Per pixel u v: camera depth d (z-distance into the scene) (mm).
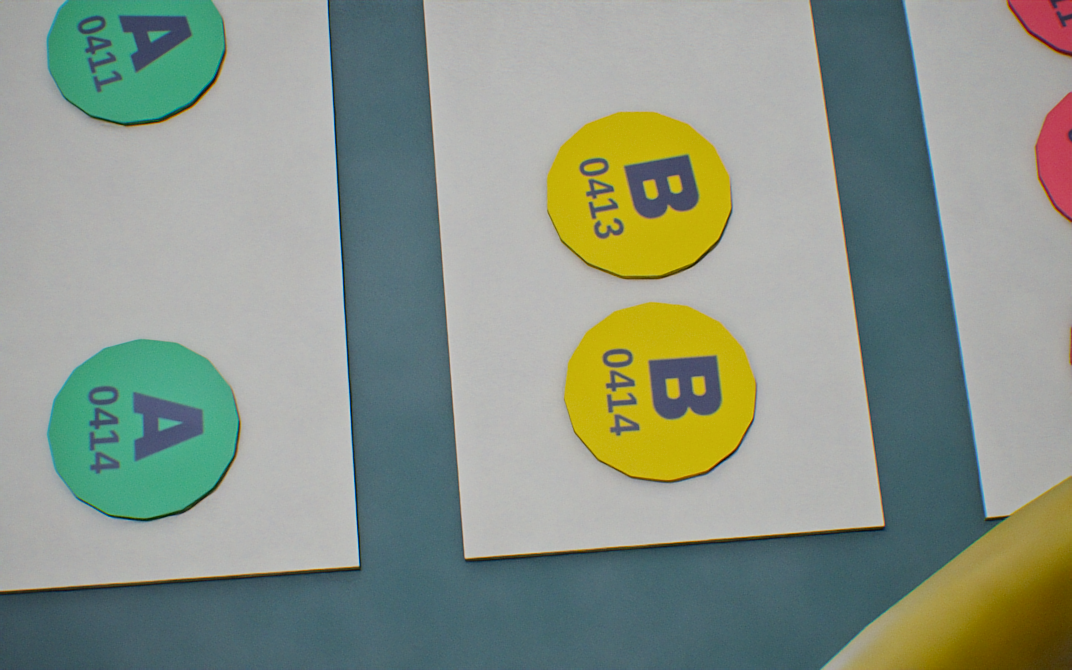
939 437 368
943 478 366
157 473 363
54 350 371
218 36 390
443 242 378
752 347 372
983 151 385
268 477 364
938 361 373
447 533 362
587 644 356
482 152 384
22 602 358
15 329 372
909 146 386
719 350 370
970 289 376
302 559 359
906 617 222
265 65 389
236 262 377
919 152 386
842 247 378
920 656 220
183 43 390
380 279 377
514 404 368
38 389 369
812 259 377
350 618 357
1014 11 393
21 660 354
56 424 365
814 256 378
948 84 389
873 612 358
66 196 381
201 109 386
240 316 373
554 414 368
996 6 394
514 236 379
